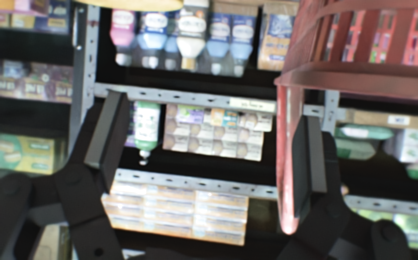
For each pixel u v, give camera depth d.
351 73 0.155
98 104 0.164
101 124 0.153
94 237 0.120
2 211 0.128
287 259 0.121
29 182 0.135
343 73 0.158
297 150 0.167
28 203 0.133
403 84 0.144
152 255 0.125
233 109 1.426
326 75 0.163
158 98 1.438
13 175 0.136
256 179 1.696
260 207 1.833
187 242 1.730
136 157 1.843
